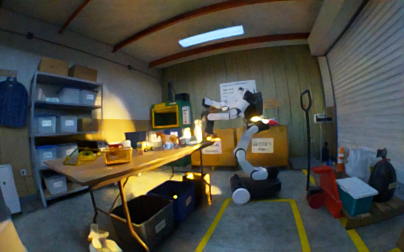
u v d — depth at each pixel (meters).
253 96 1.621
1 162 0.847
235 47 3.433
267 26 2.500
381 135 1.056
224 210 1.539
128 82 3.346
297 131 3.254
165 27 2.310
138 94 3.672
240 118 3.745
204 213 1.508
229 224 1.261
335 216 0.897
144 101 3.882
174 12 2.104
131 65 3.418
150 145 1.248
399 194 0.620
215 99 3.971
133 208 1.245
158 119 4.122
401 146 0.700
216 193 2.024
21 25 0.918
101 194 1.905
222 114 1.701
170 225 1.169
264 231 1.070
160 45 3.147
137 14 1.977
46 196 1.234
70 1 1.203
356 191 0.788
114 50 2.763
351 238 0.614
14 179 0.997
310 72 3.063
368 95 1.278
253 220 1.271
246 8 2.024
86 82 1.967
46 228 0.816
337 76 2.118
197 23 2.469
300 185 1.854
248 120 1.859
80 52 2.104
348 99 1.854
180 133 1.963
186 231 1.191
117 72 3.017
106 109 2.766
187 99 4.046
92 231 0.605
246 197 1.629
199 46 3.423
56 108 1.735
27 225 0.711
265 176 1.783
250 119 1.857
